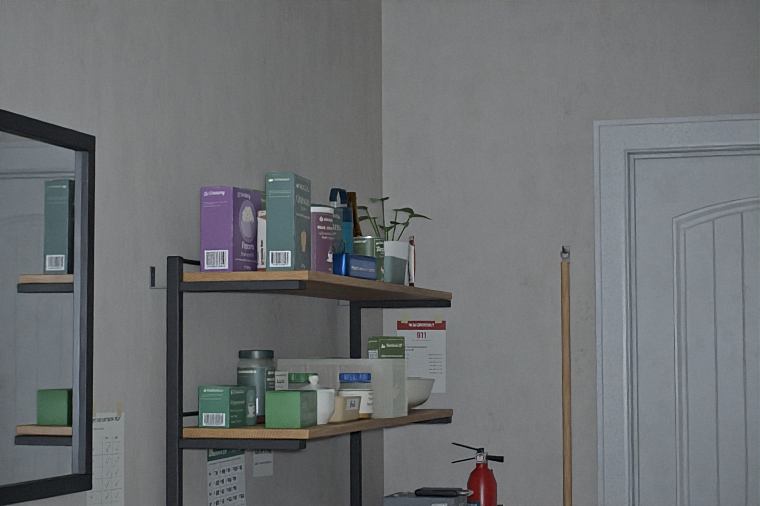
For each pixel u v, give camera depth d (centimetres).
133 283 300.1
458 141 459.2
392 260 367.1
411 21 464.9
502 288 453.4
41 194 263.9
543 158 452.3
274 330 373.8
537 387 449.1
